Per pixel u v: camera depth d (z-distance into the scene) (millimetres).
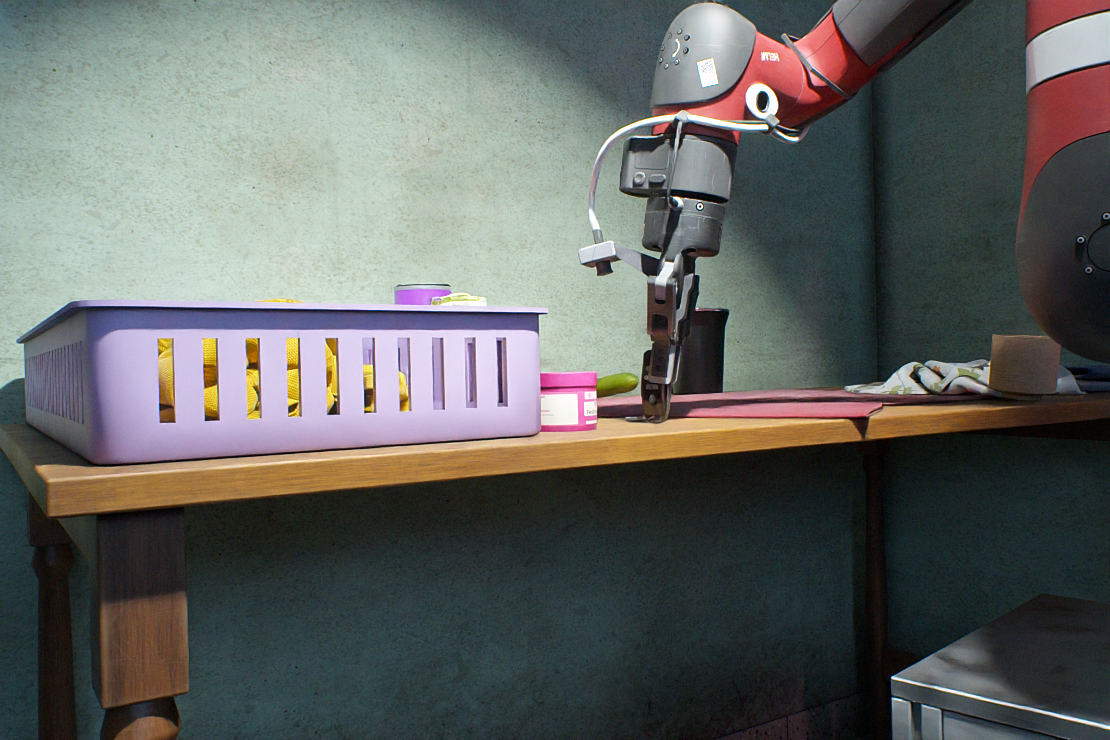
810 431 872
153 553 586
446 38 1558
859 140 2128
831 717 2048
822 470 2052
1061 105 572
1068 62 567
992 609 1928
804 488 2021
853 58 888
